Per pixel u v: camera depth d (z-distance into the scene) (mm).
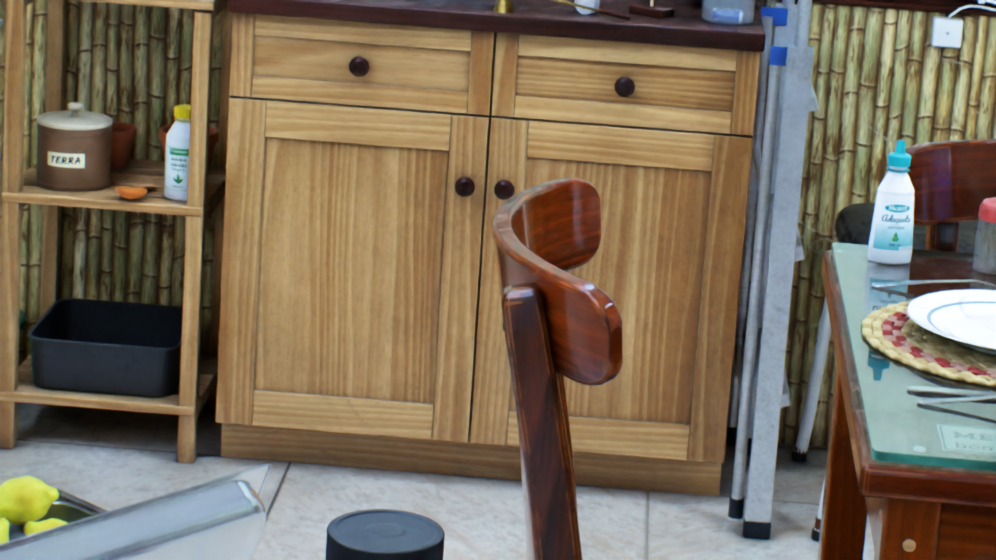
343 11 3819
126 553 2803
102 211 4280
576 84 3855
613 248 3907
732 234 3887
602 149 3868
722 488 4086
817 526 3878
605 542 3813
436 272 3928
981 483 1933
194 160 3917
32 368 4044
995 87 4166
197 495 2918
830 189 4215
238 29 3853
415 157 3891
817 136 4197
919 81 4169
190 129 3907
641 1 4030
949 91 4171
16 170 3933
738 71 3832
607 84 3853
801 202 4222
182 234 4282
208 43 3876
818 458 4266
